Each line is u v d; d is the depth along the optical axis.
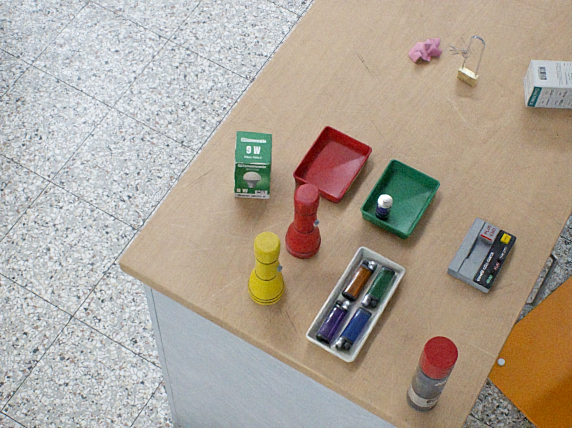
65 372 2.580
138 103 3.006
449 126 1.933
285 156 1.885
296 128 1.917
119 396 2.553
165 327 1.975
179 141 2.944
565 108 1.964
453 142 1.914
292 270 1.767
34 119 2.964
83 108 2.990
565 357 2.635
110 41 3.119
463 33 2.049
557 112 1.958
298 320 1.720
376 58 2.008
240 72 3.077
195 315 1.828
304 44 2.020
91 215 2.811
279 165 1.875
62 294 2.688
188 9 3.194
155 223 1.804
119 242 2.772
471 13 2.076
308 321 1.720
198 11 3.191
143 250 1.776
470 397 1.663
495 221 1.831
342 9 2.069
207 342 1.910
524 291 1.763
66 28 3.138
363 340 1.682
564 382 2.600
